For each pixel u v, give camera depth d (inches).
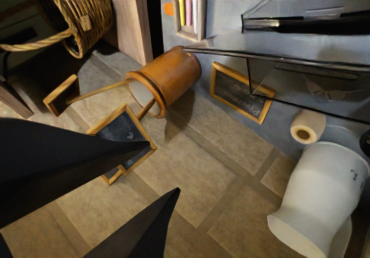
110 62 25.51
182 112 21.67
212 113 21.66
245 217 16.46
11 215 2.70
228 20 12.91
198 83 20.50
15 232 15.34
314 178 12.22
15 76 24.19
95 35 19.15
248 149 19.61
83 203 16.75
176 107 21.98
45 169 2.02
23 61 23.36
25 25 21.34
